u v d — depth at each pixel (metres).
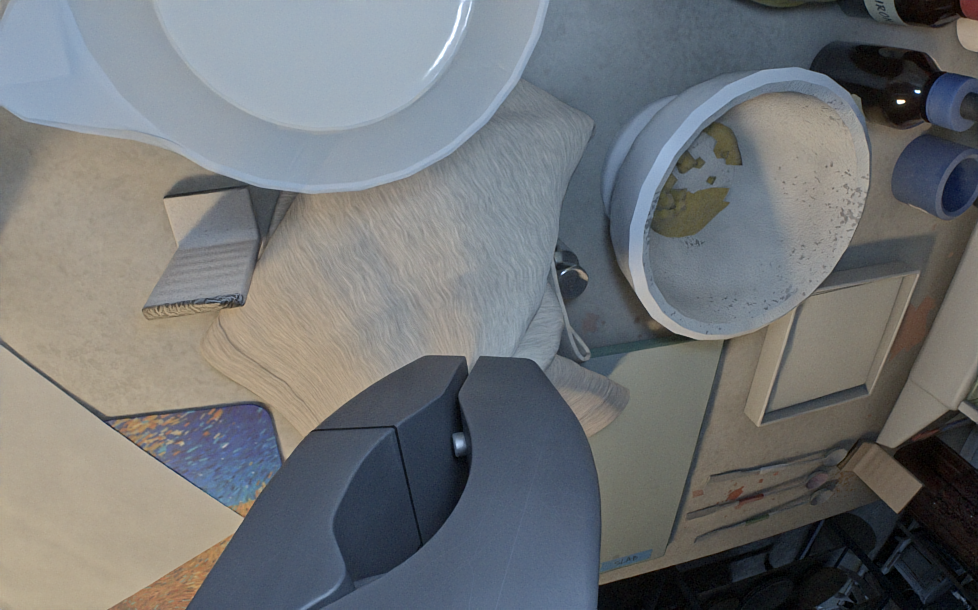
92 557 0.306
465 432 0.126
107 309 0.239
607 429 0.356
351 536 0.101
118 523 0.299
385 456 0.114
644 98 0.257
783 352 0.350
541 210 0.195
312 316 0.205
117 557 0.311
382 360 0.196
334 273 0.198
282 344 0.222
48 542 0.293
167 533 0.312
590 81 0.247
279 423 0.296
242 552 0.088
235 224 0.231
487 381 0.135
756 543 2.403
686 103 0.199
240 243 0.229
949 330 0.379
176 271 0.206
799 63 0.269
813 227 0.252
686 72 0.256
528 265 0.183
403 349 0.195
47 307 0.231
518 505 0.093
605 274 0.303
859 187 0.227
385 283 0.197
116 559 0.311
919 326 0.412
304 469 0.104
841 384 0.400
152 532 0.309
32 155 0.199
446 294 0.189
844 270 0.352
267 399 0.253
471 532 0.089
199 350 0.262
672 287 0.259
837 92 0.199
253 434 0.293
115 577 0.320
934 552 2.593
